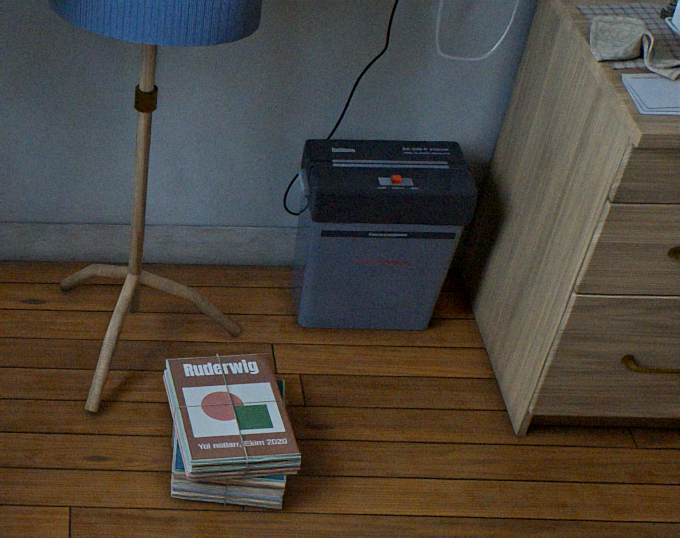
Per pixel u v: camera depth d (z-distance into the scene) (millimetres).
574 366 2340
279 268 2915
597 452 2467
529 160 2462
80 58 2581
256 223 2847
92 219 2859
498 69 2558
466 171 2527
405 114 2638
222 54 2561
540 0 2422
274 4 2481
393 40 2523
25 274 2905
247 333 2743
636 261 2168
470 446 2482
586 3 2286
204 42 2069
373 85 2595
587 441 2490
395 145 2601
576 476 2420
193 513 2357
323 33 2519
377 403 2575
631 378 2355
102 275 2671
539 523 2333
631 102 2025
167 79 2605
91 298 2837
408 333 2739
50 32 2543
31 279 2891
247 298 2833
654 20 2234
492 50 2478
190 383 2421
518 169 2522
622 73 2095
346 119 2652
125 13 2058
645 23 2226
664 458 2454
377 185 2492
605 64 2118
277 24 2510
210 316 2672
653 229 2120
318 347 2706
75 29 2536
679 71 2065
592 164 2160
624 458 2455
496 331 2631
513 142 2554
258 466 2290
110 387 2617
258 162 2735
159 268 2918
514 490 2395
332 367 2658
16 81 2623
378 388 2609
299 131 2677
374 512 2356
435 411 2557
